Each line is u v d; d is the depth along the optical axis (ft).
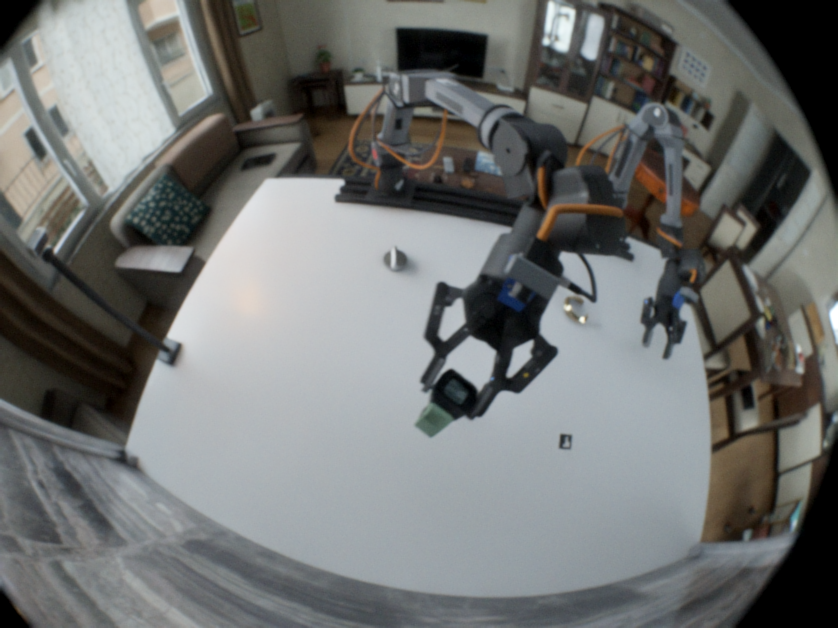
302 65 8.514
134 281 4.303
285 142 6.310
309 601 0.802
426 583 1.122
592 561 1.019
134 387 4.691
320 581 1.030
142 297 5.371
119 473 1.140
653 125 1.013
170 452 1.510
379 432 1.579
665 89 4.560
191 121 5.356
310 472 1.476
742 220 2.443
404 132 1.783
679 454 1.218
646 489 1.171
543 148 0.660
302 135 6.118
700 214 6.952
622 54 4.447
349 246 2.266
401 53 7.190
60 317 3.014
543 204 0.705
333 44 7.619
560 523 1.203
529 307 0.795
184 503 1.332
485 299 0.836
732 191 5.015
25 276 2.038
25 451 0.468
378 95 1.317
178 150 4.505
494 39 6.403
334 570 1.182
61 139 2.076
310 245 2.302
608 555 1.009
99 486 0.821
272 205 2.622
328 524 1.324
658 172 3.831
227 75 5.469
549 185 0.658
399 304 1.980
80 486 0.675
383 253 2.210
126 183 4.095
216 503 1.362
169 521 0.987
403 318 1.927
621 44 4.116
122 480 1.081
